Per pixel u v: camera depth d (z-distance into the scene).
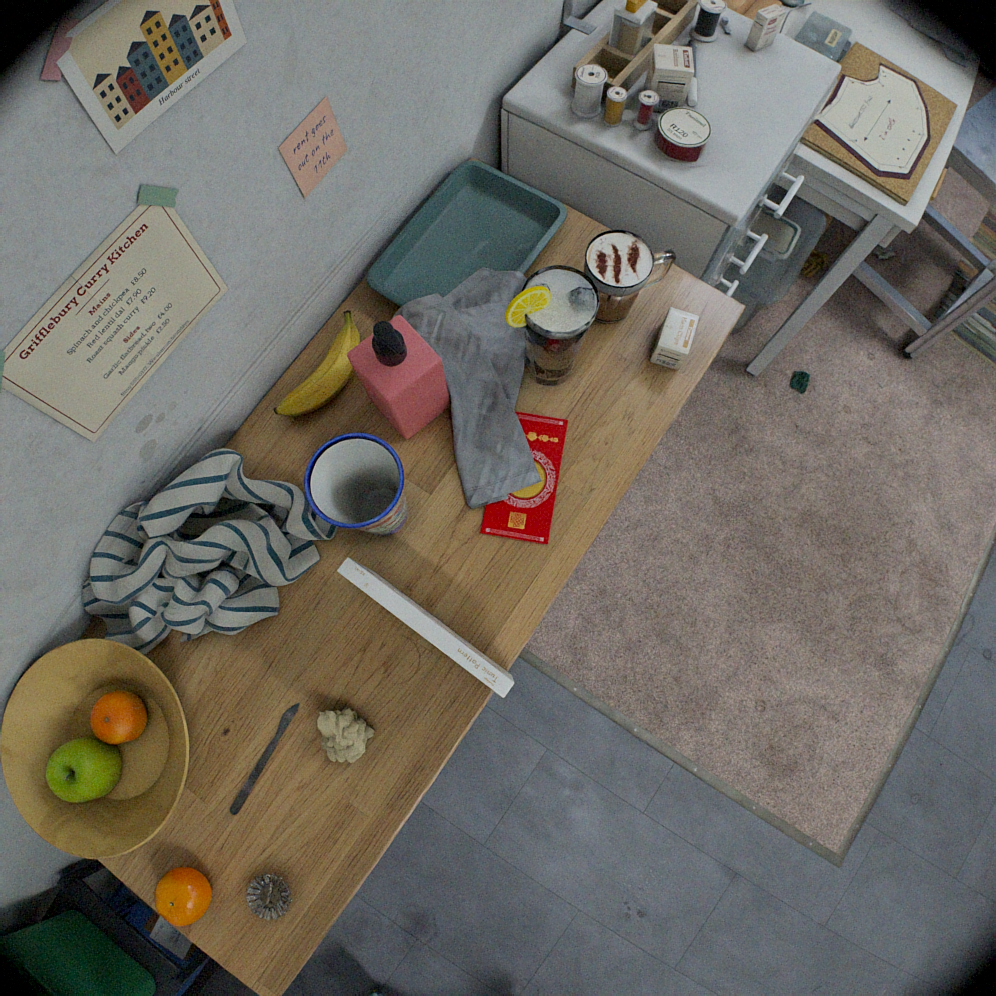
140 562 0.632
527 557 0.708
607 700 1.528
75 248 0.414
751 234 1.020
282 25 0.443
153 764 0.649
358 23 0.510
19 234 0.367
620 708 1.524
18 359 0.424
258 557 0.657
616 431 0.743
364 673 0.679
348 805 0.647
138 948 0.953
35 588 0.580
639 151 0.753
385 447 0.584
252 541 0.647
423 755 0.659
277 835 0.639
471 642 0.686
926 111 1.044
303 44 0.475
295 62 0.482
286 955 0.609
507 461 0.729
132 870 0.628
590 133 0.760
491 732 1.513
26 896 0.897
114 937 0.956
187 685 0.677
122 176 0.412
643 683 1.537
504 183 0.802
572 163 0.816
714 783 1.476
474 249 0.800
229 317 0.619
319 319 0.770
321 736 0.664
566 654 1.555
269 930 0.615
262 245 0.596
